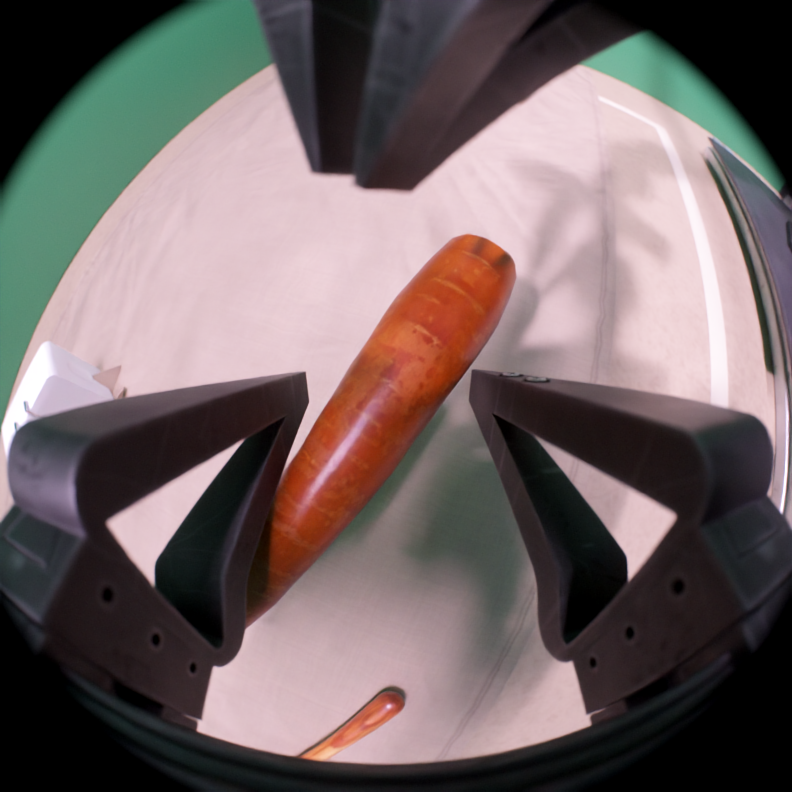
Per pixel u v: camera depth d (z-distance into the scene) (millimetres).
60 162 164
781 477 132
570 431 50
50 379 124
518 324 187
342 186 228
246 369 188
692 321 183
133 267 224
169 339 198
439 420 174
